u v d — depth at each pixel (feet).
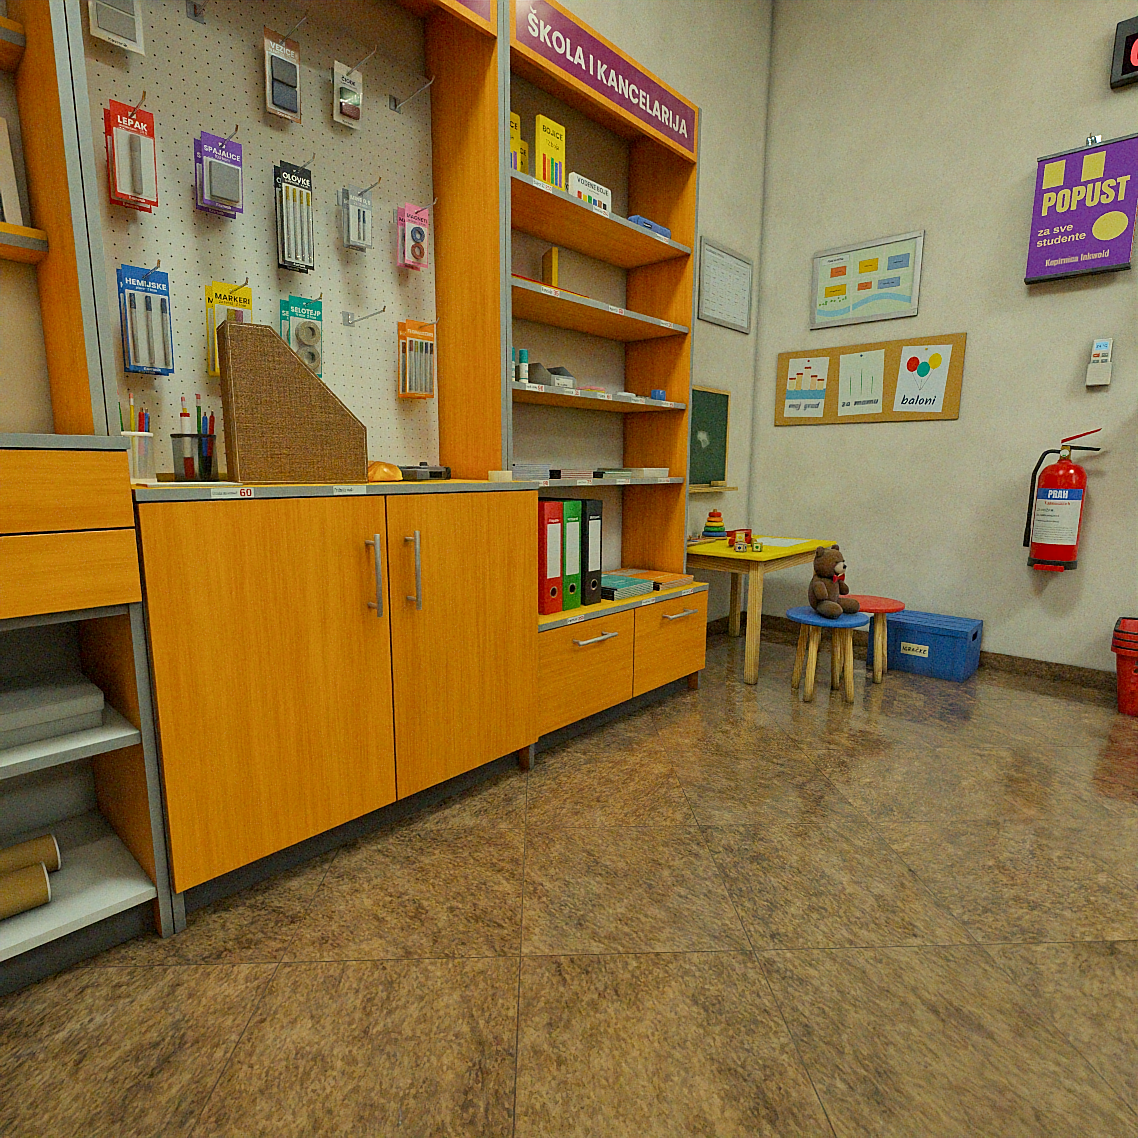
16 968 3.407
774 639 10.445
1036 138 8.045
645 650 7.055
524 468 6.068
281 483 4.274
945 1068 3.004
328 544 4.198
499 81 5.238
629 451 8.373
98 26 3.945
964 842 4.818
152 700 3.612
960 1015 3.296
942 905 4.123
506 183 5.402
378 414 5.768
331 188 5.244
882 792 5.551
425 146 5.814
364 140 5.400
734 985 3.477
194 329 4.643
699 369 9.595
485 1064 3.010
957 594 9.179
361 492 4.319
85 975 3.518
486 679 5.325
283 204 4.744
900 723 7.050
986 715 7.293
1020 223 8.243
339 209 5.311
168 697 3.612
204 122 4.547
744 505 11.048
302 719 4.201
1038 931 3.897
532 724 5.785
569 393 6.275
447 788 5.408
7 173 3.801
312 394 4.313
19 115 3.882
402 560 4.617
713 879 4.368
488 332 5.632
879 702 7.676
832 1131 2.716
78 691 3.655
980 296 8.610
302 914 4.004
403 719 4.773
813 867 4.506
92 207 3.440
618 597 6.883
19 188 3.937
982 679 8.534
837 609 7.424
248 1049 3.080
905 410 9.330
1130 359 7.693
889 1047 3.111
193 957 3.651
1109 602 8.072
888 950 3.736
